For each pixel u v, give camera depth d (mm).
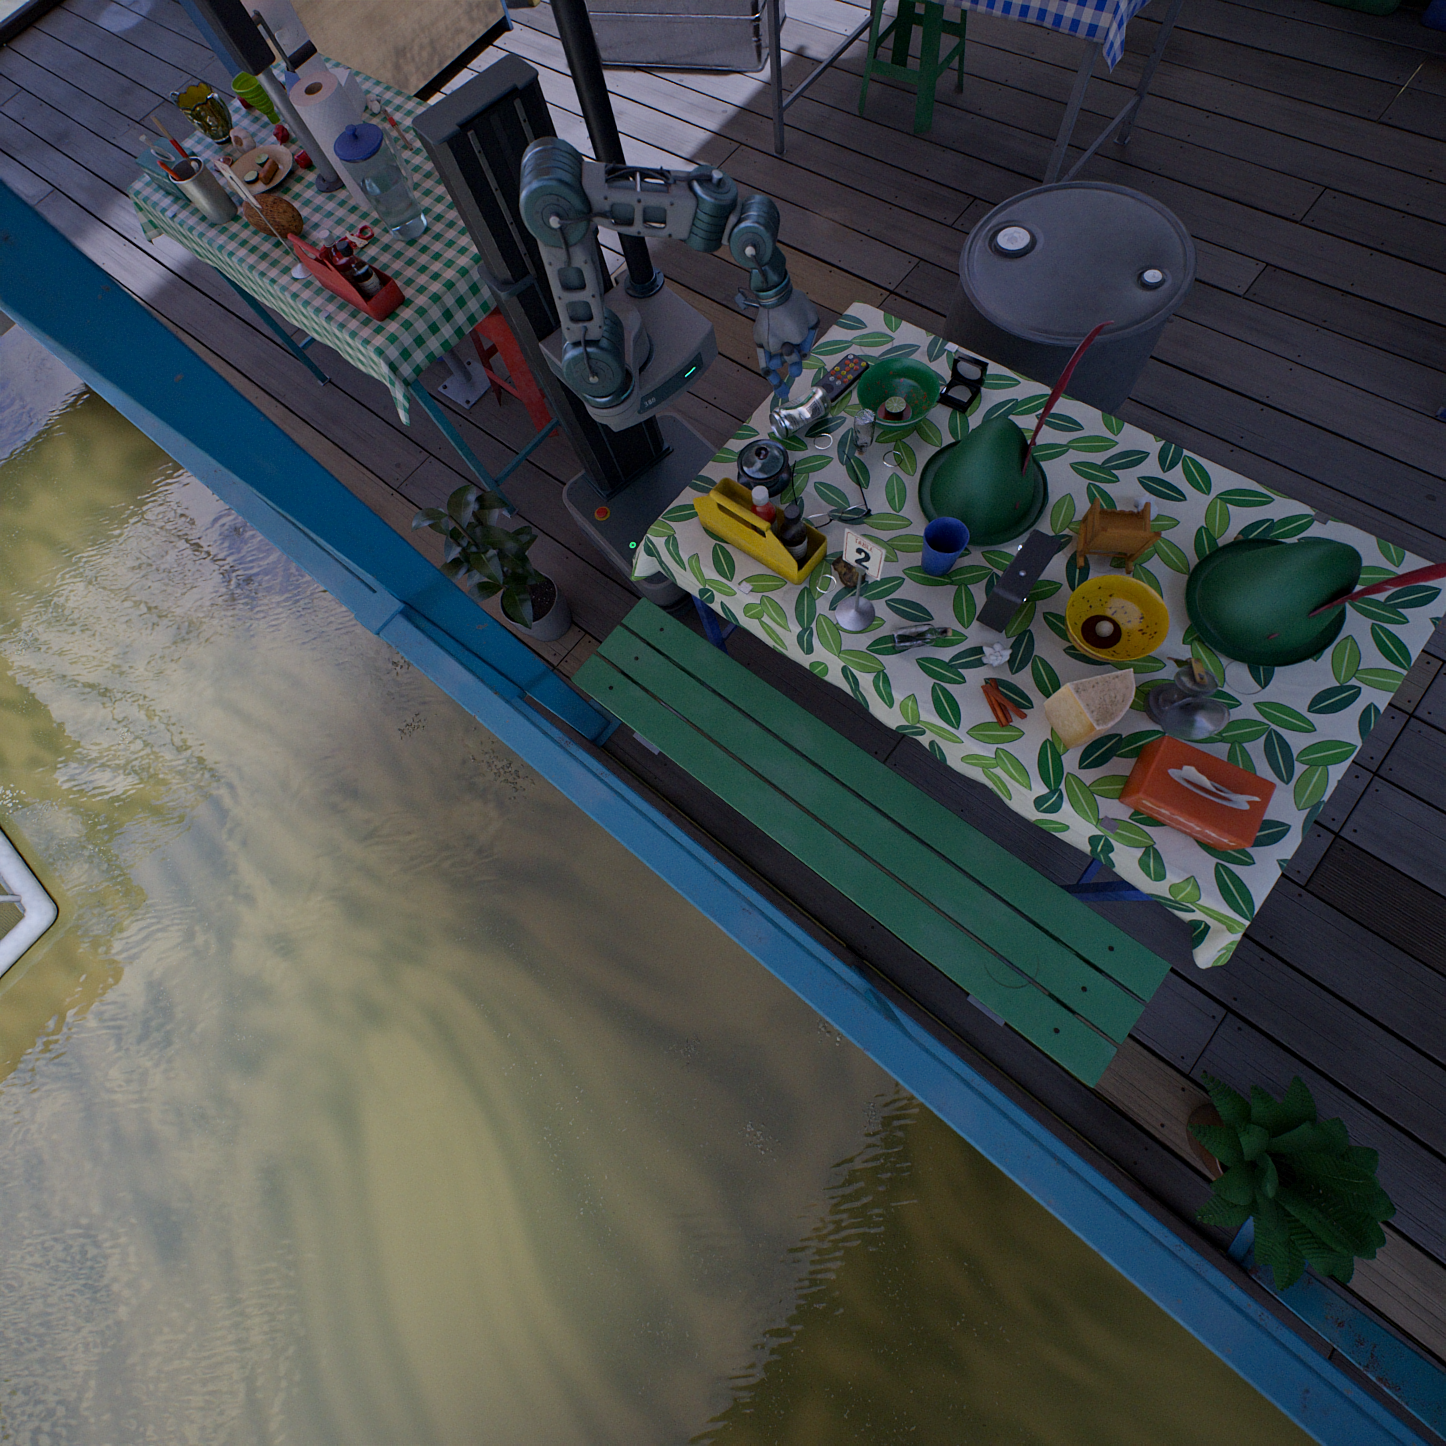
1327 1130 1238
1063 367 1372
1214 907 968
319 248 1694
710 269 2487
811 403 1271
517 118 1085
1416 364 1973
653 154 2729
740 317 2395
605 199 881
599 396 1192
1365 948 1542
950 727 1095
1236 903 959
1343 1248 1099
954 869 1306
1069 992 1214
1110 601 1101
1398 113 2266
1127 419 2052
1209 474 1169
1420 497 1850
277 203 1643
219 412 693
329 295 1634
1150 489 1175
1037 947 1243
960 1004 1622
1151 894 1079
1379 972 1524
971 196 2430
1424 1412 976
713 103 2773
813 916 1733
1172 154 2349
